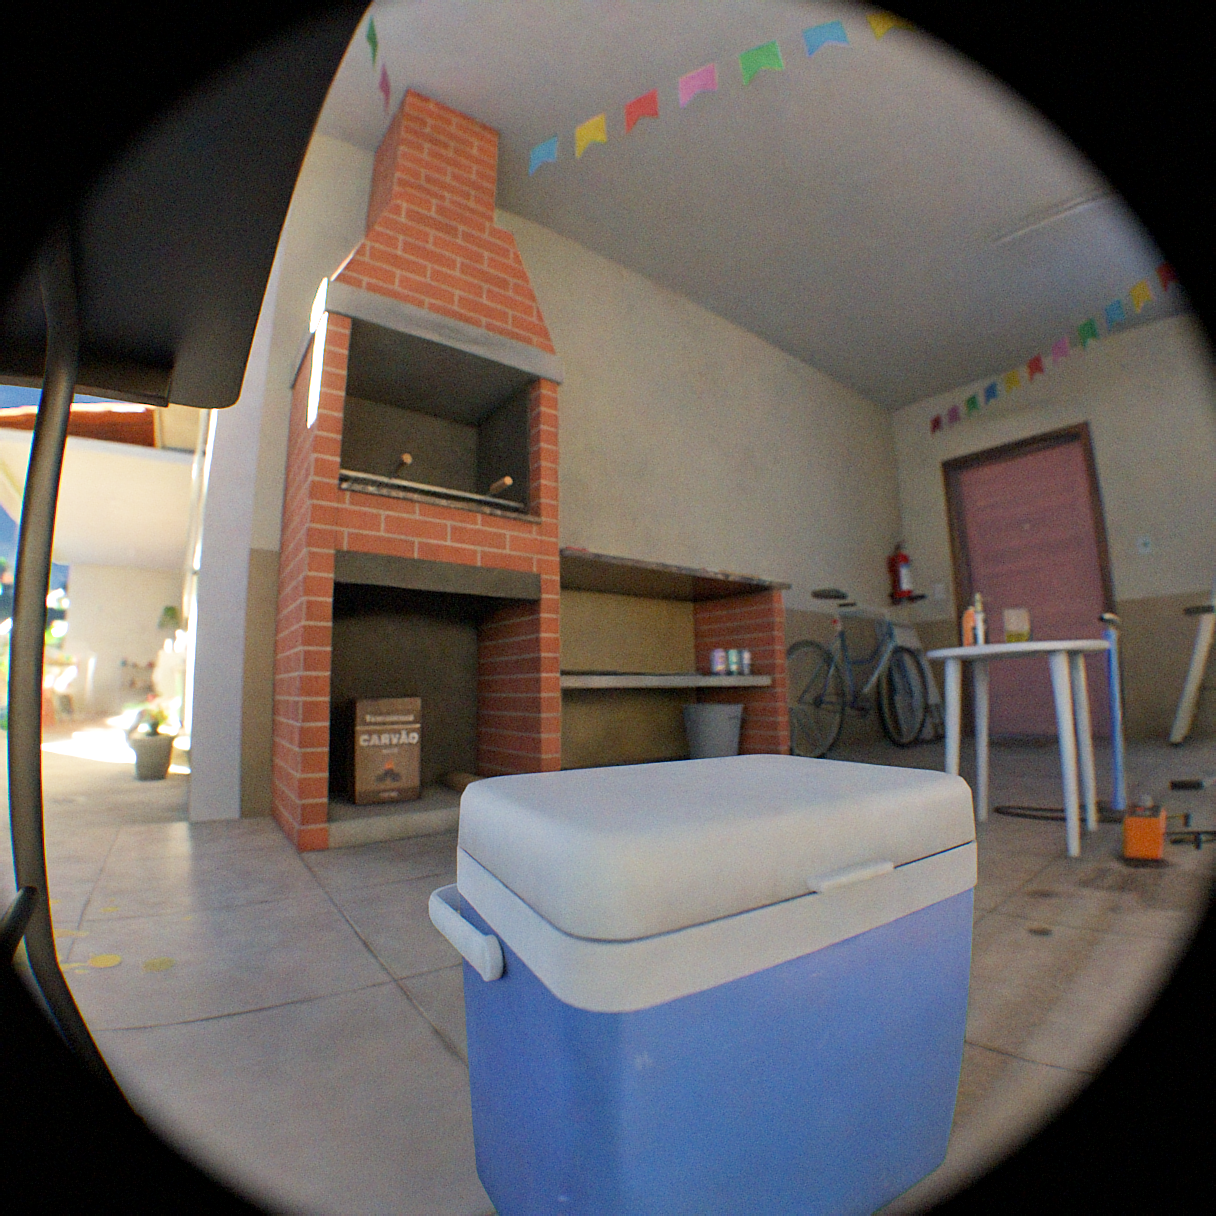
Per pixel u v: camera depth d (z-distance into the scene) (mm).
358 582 1599
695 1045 295
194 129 245
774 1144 316
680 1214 282
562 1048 292
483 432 2367
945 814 417
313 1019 676
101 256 324
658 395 3159
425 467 2265
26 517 371
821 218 2709
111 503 6509
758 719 2758
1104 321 3305
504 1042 369
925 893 395
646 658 2918
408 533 1697
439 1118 509
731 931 311
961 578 4304
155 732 2561
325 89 239
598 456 2865
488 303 1934
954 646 4325
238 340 442
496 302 1953
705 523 3278
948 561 4393
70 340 372
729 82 1996
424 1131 489
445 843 1570
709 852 312
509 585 1877
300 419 1808
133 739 2447
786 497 3765
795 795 396
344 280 1644
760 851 329
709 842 315
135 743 2448
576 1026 285
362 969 823
